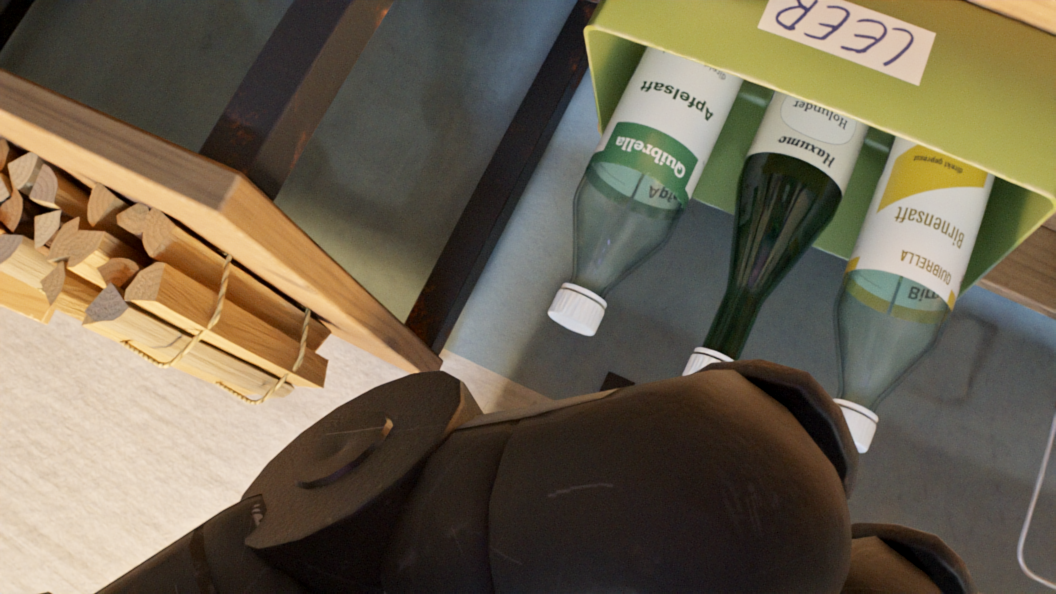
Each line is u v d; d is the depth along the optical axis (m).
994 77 0.438
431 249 0.723
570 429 0.057
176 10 0.849
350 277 0.459
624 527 0.050
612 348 0.674
